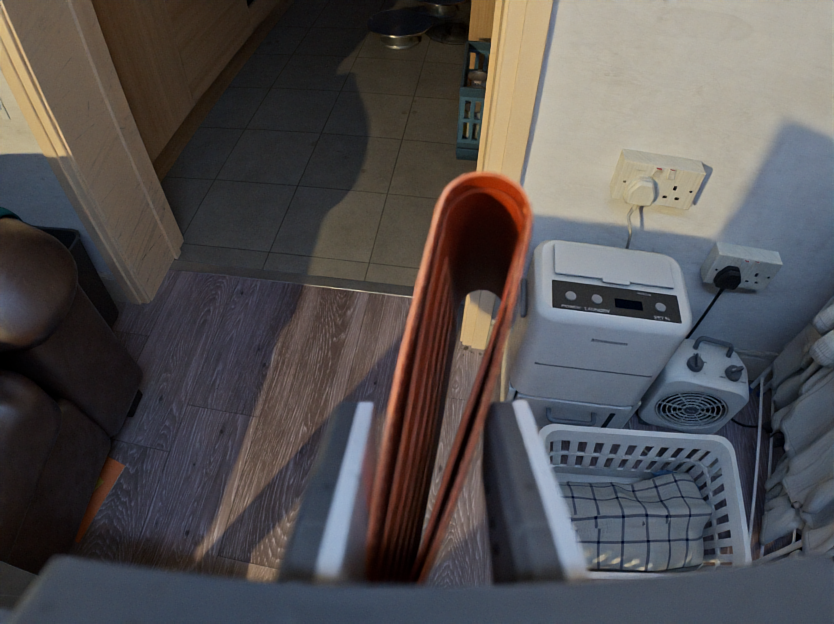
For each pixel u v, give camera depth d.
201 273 1.524
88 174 1.103
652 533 0.989
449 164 1.825
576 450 1.111
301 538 0.073
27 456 0.786
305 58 2.293
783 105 0.729
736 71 0.706
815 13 0.602
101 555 1.040
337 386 1.309
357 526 0.085
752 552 1.050
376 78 2.176
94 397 1.034
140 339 1.383
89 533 1.067
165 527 1.088
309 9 2.638
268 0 2.240
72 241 1.233
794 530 0.841
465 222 0.131
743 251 0.968
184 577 0.052
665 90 0.759
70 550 0.971
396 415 0.106
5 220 0.829
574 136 0.857
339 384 1.312
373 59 2.280
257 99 2.085
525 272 1.145
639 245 1.029
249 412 1.263
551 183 0.944
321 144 1.892
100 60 1.047
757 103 0.738
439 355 0.143
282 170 1.803
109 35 1.256
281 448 1.210
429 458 0.148
